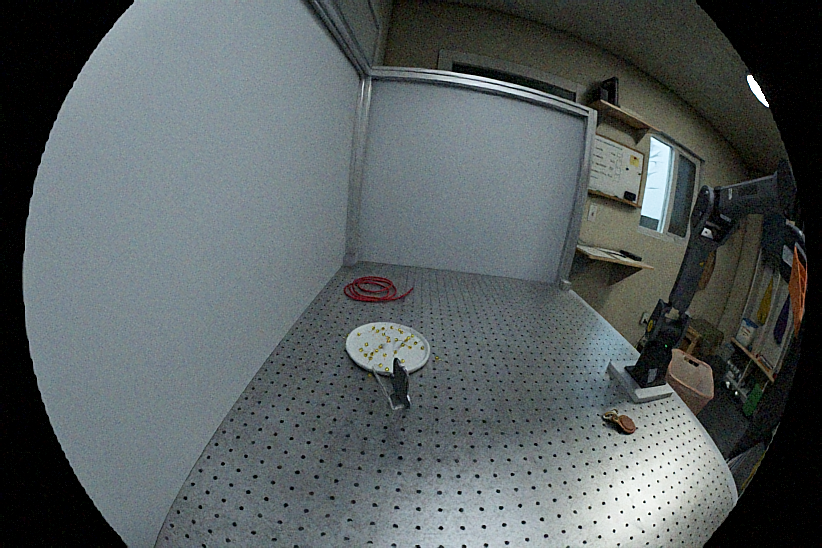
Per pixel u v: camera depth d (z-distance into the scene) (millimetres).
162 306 207
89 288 108
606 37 1058
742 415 951
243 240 361
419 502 258
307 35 375
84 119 59
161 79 133
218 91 225
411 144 910
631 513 197
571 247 989
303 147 511
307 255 638
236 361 359
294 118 440
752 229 1429
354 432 350
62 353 67
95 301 116
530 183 941
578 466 298
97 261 117
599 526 196
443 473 301
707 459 217
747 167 1295
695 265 339
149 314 187
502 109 850
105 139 96
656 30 669
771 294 1059
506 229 1007
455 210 989
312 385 426
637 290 1880
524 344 619
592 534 188
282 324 529
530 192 953
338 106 661
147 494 121
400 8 1223
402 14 1242
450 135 894
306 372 453
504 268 1061
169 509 145
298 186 527
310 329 583
